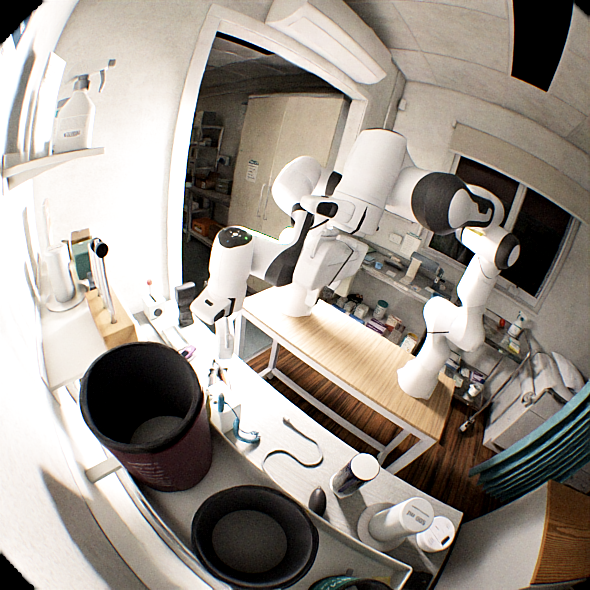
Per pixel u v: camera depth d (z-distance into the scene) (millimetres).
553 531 315
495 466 1075
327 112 1559
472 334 699
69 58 191
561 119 726
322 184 746
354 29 665
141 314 890
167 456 166
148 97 507
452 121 1494
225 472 277
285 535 217
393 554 365
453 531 386
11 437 66
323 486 530
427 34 730
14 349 143
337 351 1050
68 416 268
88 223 582
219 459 291
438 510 476
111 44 269
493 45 524
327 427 1631
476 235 582
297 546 165
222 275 476
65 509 80
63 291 362
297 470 559
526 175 1242
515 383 1707
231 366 812
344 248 387
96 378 194
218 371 779
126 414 255
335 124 1565
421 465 1439
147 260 852
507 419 1480
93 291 382
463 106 1375
